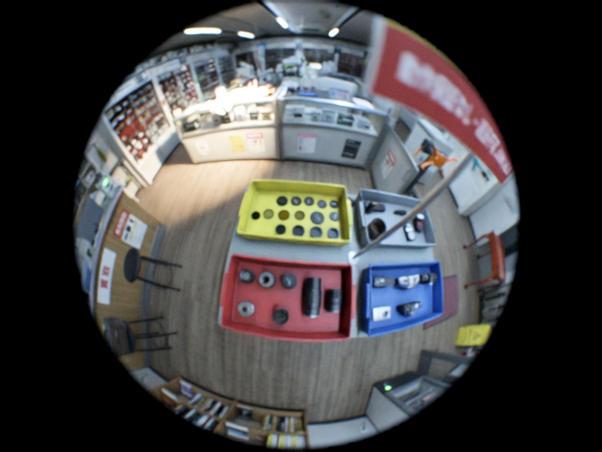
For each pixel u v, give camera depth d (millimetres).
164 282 1161
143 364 472
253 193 768
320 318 525
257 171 1863
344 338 417
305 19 946
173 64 999
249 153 1838
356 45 2375
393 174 1246
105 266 492
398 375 729
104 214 513
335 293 516
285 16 791
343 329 486
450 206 1738
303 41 2576
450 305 1006
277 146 1716
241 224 642
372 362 871
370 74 74
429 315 455
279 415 540
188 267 1272
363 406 579
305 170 1876
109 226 587
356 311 538
